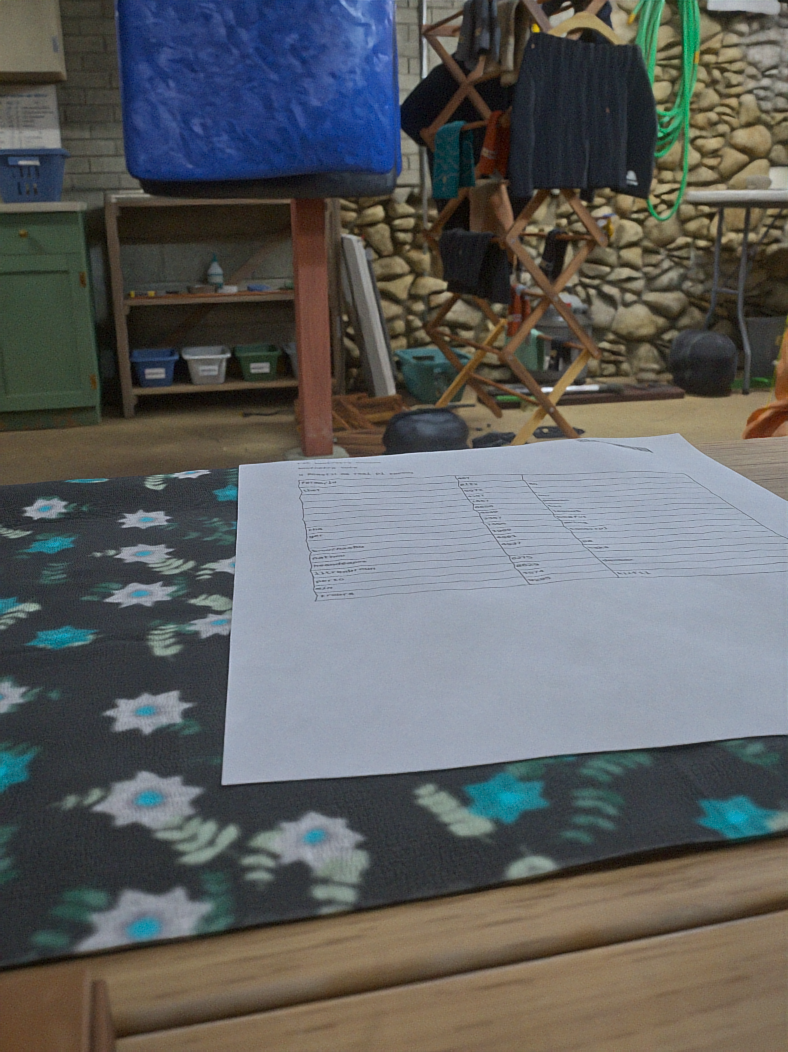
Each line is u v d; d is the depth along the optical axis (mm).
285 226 4534
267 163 2450
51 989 131
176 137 2406
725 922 168
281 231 4537
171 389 4287
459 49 3239
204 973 155
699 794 197
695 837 182
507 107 3787
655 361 5091
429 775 206
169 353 4528
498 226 3590
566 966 155
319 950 159
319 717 228
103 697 240
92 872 176
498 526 355
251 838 185
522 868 176
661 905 168
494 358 4874
